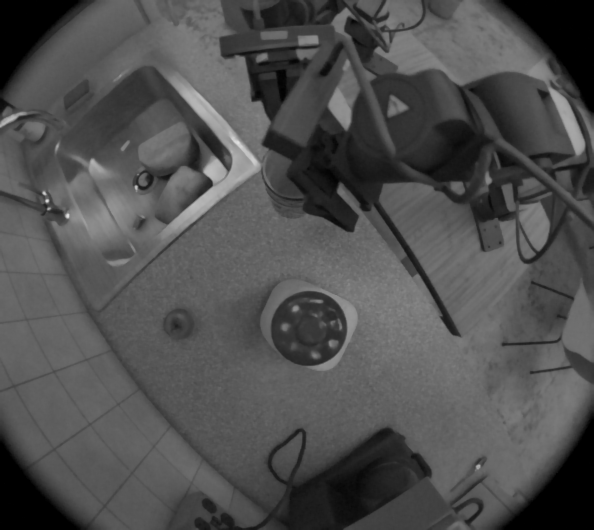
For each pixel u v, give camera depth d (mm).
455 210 603
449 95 128
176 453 512
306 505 475
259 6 252
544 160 142
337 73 215
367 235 606
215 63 626
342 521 411
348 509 480
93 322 583
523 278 1523
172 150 690
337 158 249
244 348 593
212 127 614
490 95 154
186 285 598
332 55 188
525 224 605
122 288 593
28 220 523
